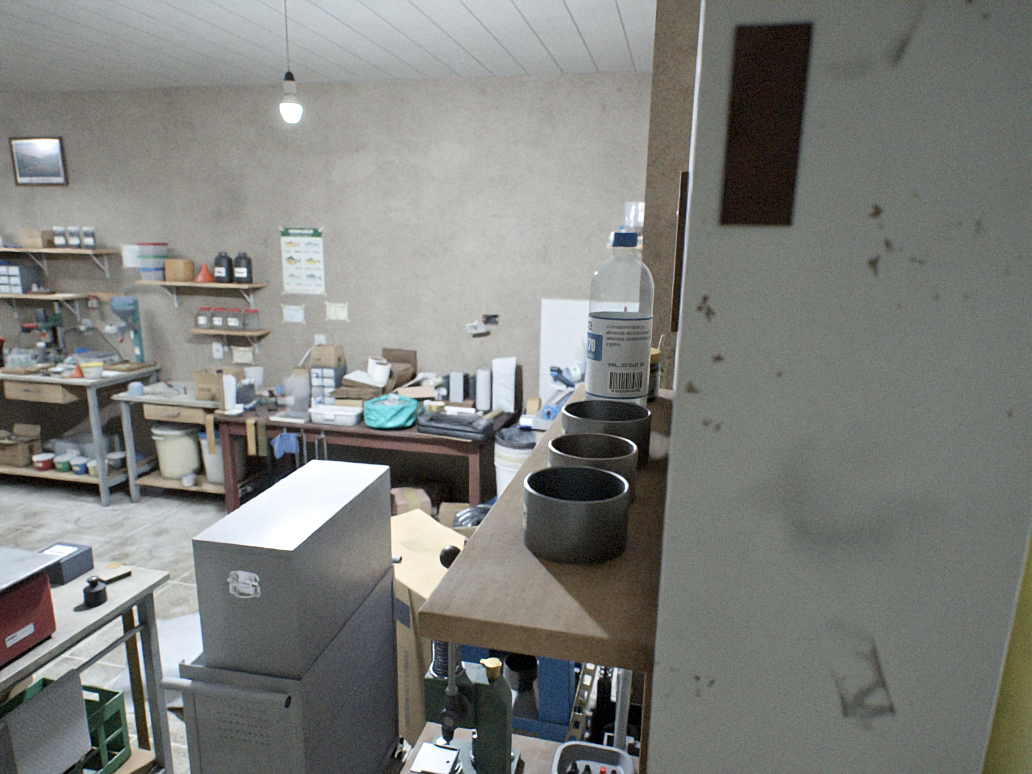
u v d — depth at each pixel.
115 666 2.864
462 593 0.473
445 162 4.080
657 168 1.940
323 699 1.768
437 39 3.188
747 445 0.318
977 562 0.306
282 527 1.678
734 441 0.319
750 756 0.353
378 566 2.092
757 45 0.279
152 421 4.994
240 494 4.435
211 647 1.669
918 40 0.268
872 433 0.304
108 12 2.882
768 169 0.289
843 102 0.278
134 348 4.888
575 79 3.810
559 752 1.293
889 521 0.311
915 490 0.305
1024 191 0.271
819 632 0.330
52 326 4.794
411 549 2.561
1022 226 0.274
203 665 1.715
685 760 0.362
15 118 4.692
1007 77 0.264
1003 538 0.301
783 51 0.278
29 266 4.828
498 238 4.109
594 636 0.425
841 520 0.316
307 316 4.517
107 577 1.959
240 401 4.177
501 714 1.159
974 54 0.265
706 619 0.342
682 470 0.328
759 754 0.352
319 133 4.219
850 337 0.297
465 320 4.271
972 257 0.280
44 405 5.192
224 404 4.004
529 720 1.991
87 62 3.758
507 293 4.171
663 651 0.351
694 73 1.864
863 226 0.287
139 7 2.810
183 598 3.403
